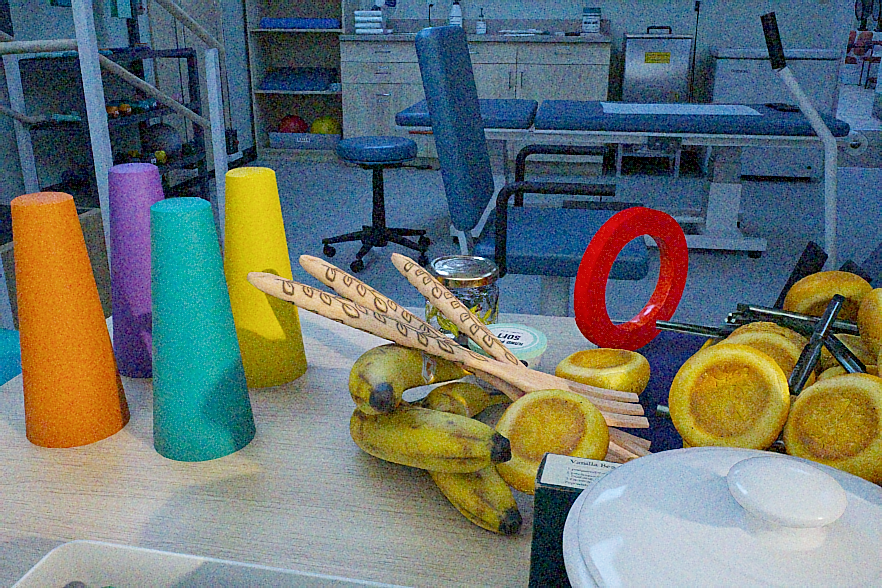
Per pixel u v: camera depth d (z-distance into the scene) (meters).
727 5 5.404
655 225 0.716
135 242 0.665
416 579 0.446
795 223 4.173
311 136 5.843
